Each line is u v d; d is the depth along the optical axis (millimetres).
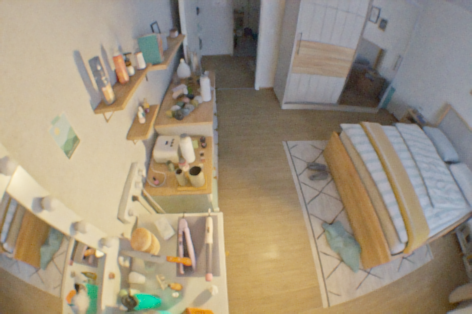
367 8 1643
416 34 1972
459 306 803
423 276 1248
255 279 1414
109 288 532
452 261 1256
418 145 1664
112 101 633
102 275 527
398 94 2810
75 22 406
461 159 1557
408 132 1795
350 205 1740
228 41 4046
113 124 787
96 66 504
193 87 1651
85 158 578
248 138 2460
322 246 1588
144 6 947
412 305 1077
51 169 399
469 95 1314
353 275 1386
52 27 309
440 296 1034
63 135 455
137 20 897
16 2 135
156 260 746
